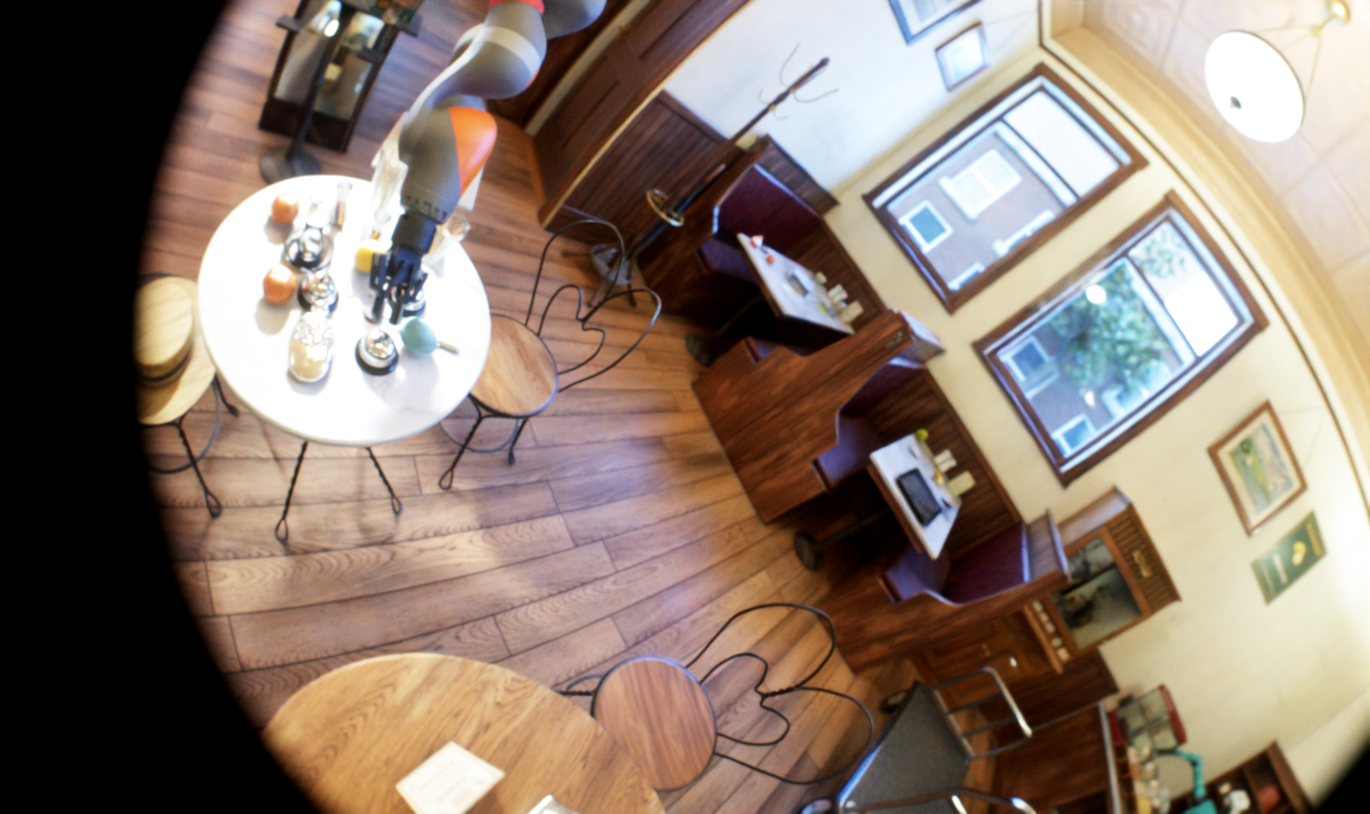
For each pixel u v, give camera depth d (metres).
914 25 2.245
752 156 2.536
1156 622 2.198
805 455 2.221
